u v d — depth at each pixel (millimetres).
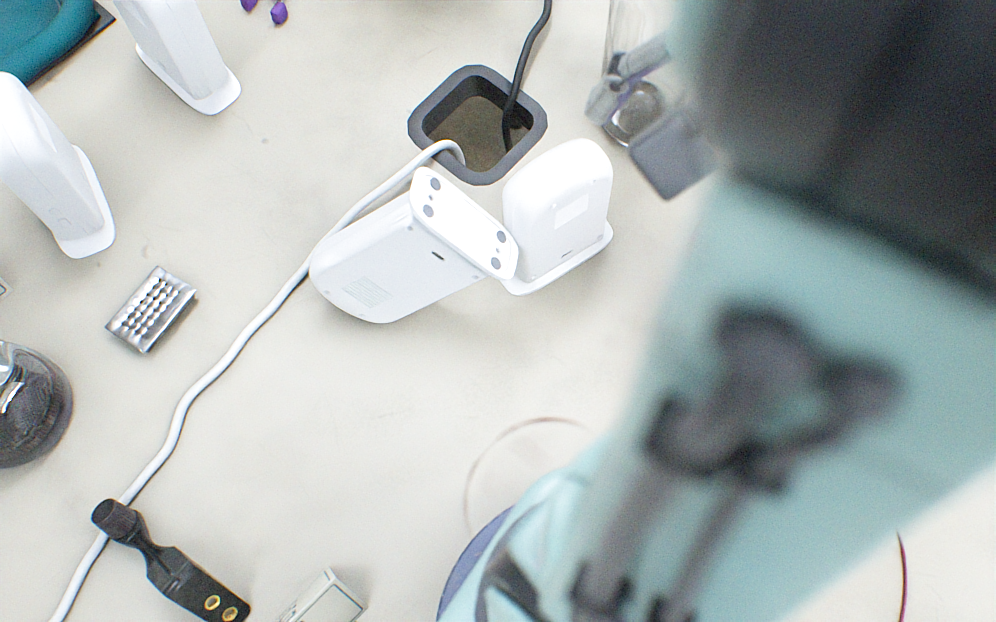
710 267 111
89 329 675
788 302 109
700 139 90
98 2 759
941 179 77
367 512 644
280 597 625
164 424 656
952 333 101
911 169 78
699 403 121
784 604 185
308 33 759
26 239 694
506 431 666
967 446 117
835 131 78
